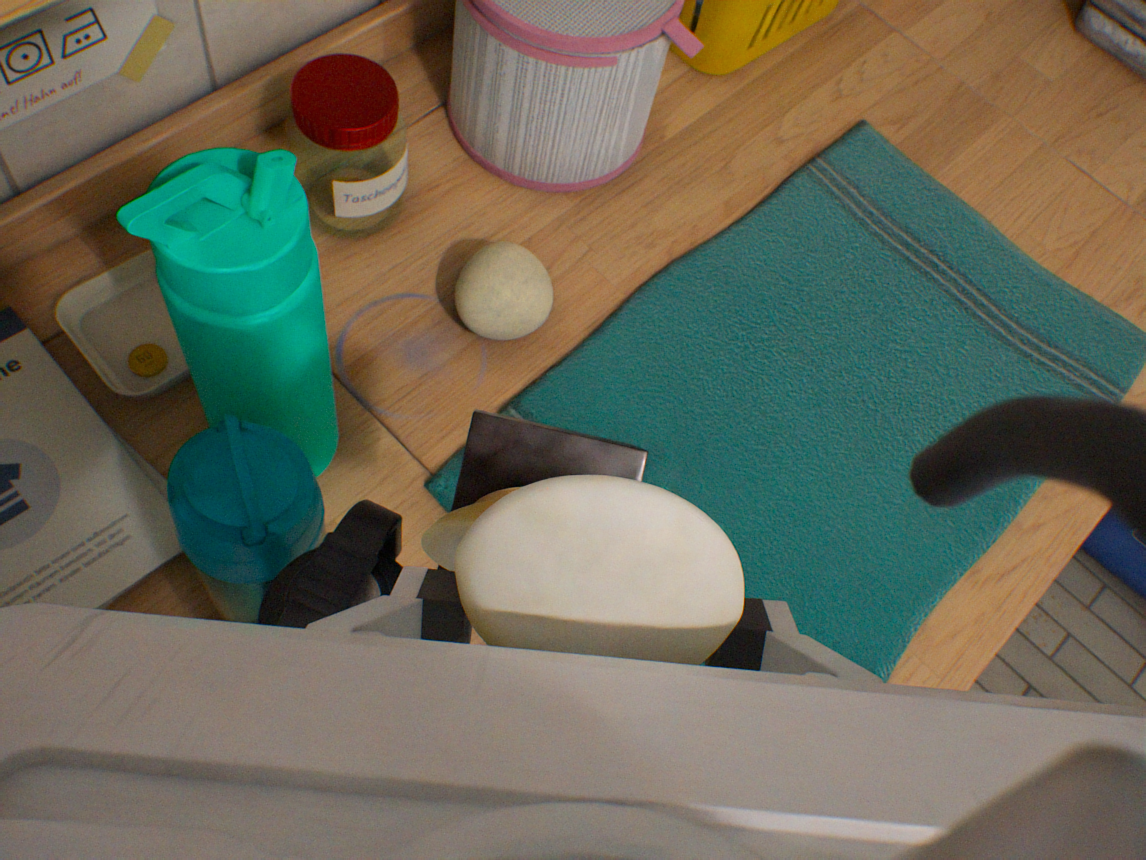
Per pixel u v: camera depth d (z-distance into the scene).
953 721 0.152
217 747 0.130
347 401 0.683
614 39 0.665
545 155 0.754
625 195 0.799
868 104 0.887
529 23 0.662
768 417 0.724
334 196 0.695
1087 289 0.830
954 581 0.687
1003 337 0.789
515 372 0.713
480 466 0.339
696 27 0.891
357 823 0.123
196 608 0.607
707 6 0.810
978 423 0.059
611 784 0.130
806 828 0.128
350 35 0.770
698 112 0.851
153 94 0.692
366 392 0.688
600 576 0.175
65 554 0.601
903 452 0.728
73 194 0.678
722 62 0.855
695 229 0.795
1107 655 1.693
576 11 0.672
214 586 0.506
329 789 0.128
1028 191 0.870
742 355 0.744
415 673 0.151
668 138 0.833
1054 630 1.698
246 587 0.495
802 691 0.156
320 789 0.128
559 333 0.733
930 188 0.846
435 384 0.699
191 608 0.606
